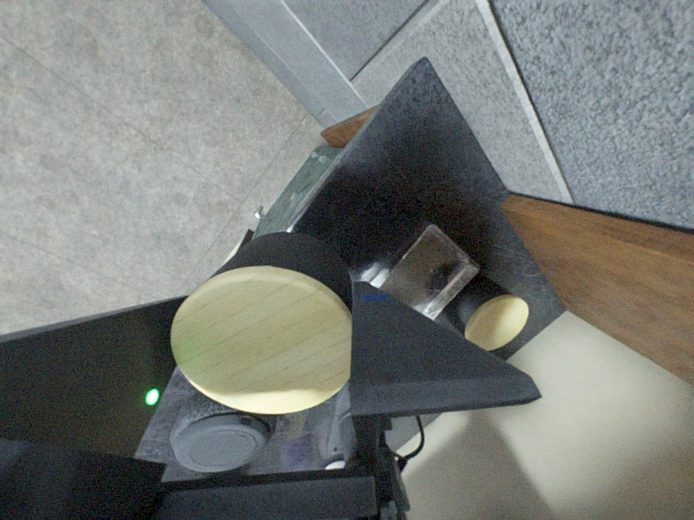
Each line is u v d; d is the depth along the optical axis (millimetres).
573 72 136
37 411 59
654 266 166
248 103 848
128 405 81
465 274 298
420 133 218
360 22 241
